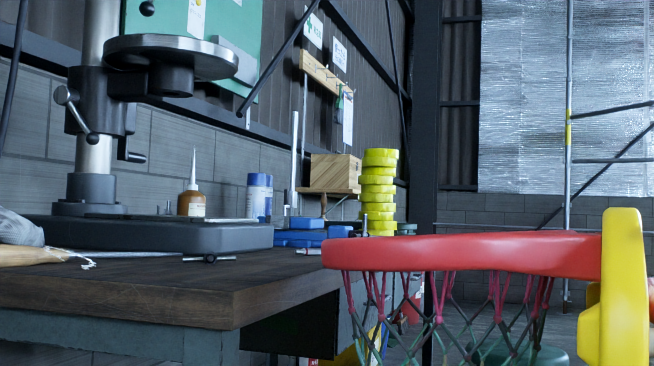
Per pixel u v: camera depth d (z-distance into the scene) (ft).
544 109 20.793
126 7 5.392
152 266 2.415
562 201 20.433
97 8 3.706
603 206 20.037
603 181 20.085
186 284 1.881
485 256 1.673
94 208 3.546
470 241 1.677
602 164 20.127
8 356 4.198
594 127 20.273
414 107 20.927
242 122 7.954
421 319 16.767
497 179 21.121
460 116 22.032
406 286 2.451
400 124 21.328
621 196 19.891
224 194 7.387
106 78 3.645
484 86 21.454
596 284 2.227
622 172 19.927
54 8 5.065
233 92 7.553
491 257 1.674
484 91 21.444
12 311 2.094
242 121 7.953
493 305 2.331
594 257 1.703
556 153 20.586
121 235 3.112
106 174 3.675
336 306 3.157
